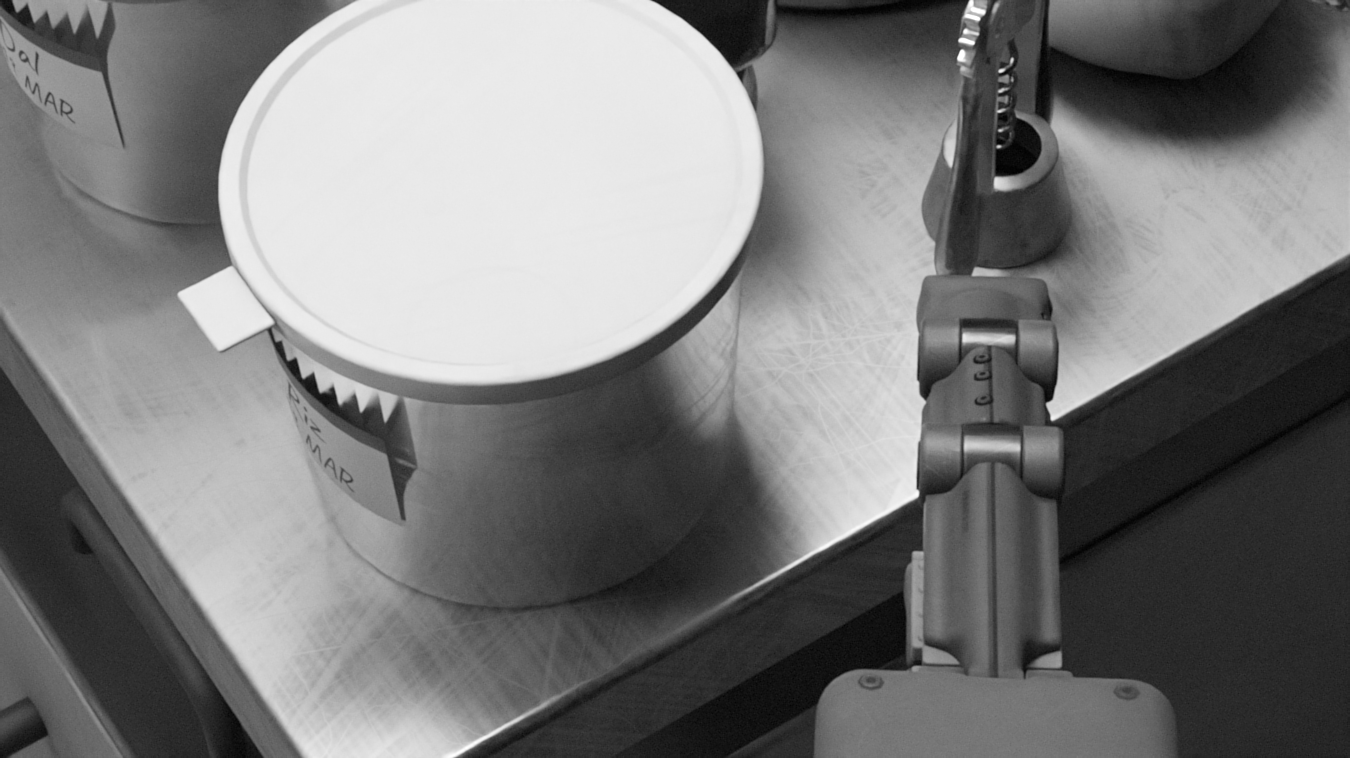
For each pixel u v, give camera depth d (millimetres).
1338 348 1229
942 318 686
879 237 1002
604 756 942
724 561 937
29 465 1314
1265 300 986
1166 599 1233
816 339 981
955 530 636
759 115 1031
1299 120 1024
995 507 634
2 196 1020
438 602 932
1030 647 613
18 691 1309
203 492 955
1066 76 1037
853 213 1008
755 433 962
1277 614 1296
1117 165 1016
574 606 930
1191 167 1015
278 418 970
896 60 1043
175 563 943
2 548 1339
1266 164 1015
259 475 958
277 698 915
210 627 933
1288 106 1028
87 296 997
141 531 953
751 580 933
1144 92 1032
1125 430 984
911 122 1028
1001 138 987
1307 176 1011
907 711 581
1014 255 991
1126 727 578
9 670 1304
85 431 971
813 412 966
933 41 1047
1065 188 996
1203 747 1341
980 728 577
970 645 608
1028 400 672
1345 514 1270
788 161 1020
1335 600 1317
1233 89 1032
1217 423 1211
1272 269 991
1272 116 1025
